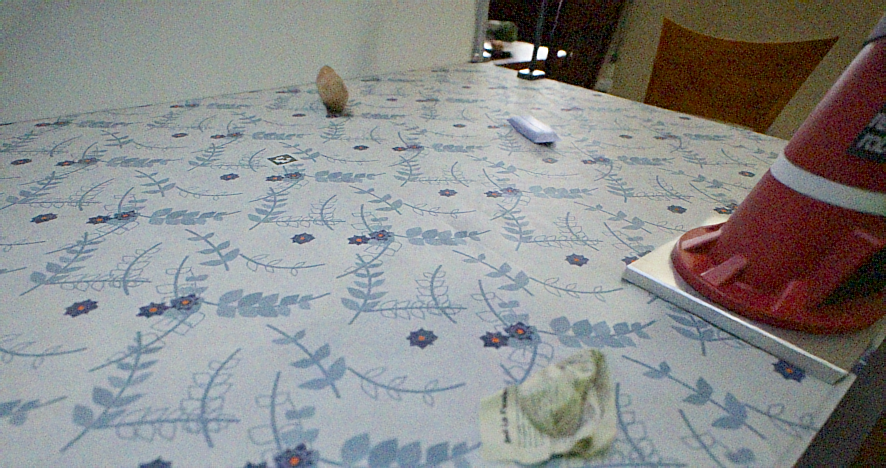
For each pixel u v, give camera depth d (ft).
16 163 1.660
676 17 6.930
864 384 0.958
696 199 1.625
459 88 2.745
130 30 2.033
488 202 1.547
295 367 0.925
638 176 1.772
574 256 1.296
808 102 6.270
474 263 1.249
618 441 0.813
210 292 1.107
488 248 1.313
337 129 2.080
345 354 0.958
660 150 2.013
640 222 1.472
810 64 2.675
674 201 1.606
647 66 7.623
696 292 1.092
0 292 1.078
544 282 1.190
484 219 1.450
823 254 0.912
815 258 0.925
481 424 0.825
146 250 1.241
